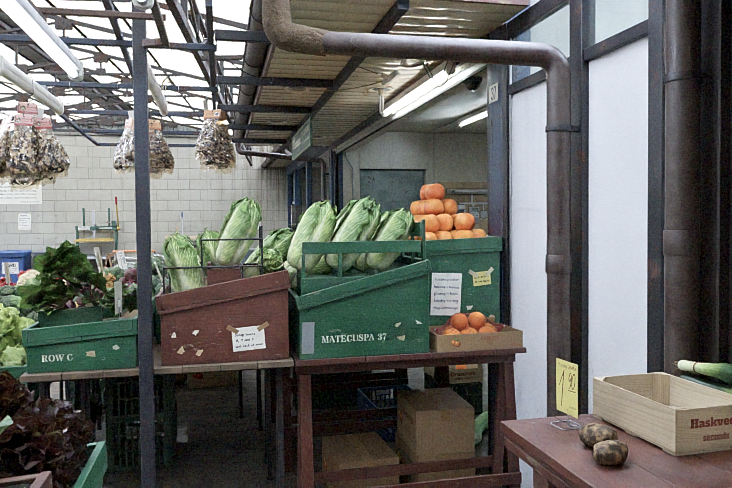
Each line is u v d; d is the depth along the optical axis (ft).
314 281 8.801
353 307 8.897
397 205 27.067
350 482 10.156
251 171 41.496
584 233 8.046
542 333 9.264
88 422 4.735
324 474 9.583
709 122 5.909
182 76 25.451
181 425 14.403
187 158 40.617
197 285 8.635
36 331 8.084
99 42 9.833
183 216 40.654
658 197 6.614
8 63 10.386
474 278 10.148
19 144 11.251
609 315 7.654
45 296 8.350
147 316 8.191
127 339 8.355
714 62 5.837
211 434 13.772
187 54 21.402
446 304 10.059
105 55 23.614
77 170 39.221
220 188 41.098
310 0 8.969
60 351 8.182
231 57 14.424
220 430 14.029
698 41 5.845
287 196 41.725
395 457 10.351
